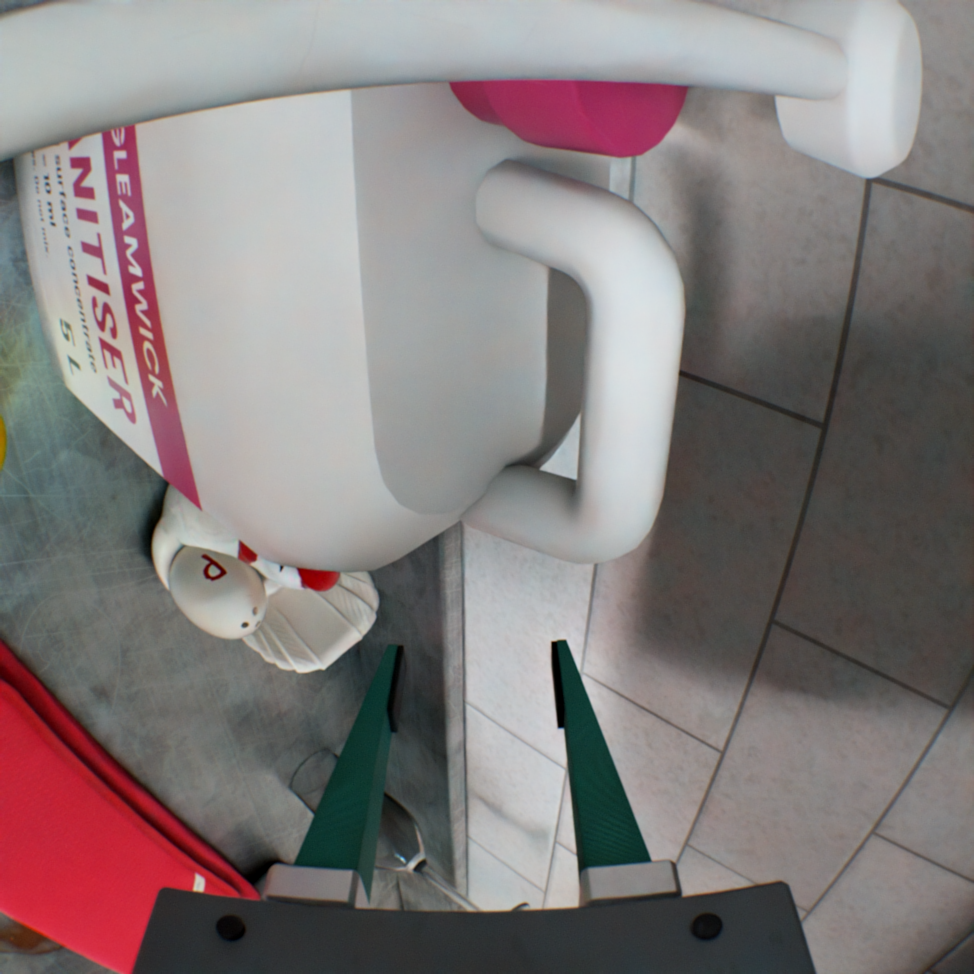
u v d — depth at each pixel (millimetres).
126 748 423
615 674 414
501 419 203
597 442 170
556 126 132
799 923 117
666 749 408
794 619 316
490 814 592
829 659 309
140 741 431
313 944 119
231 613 358
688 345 303
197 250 150
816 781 338
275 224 139
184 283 159
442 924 125
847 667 303
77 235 206
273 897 139
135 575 392
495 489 207
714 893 128
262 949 117
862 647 294
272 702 519
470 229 166
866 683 298
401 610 500
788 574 310
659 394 161
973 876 280
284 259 144
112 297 200
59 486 335
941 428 237
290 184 135
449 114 147
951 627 259
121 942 421
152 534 393
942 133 193
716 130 253
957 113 186
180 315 168
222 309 155
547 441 224
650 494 176
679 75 64
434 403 180
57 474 332
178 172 142
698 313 293
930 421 239
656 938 119
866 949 349
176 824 453
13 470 311
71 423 330
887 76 88
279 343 154
